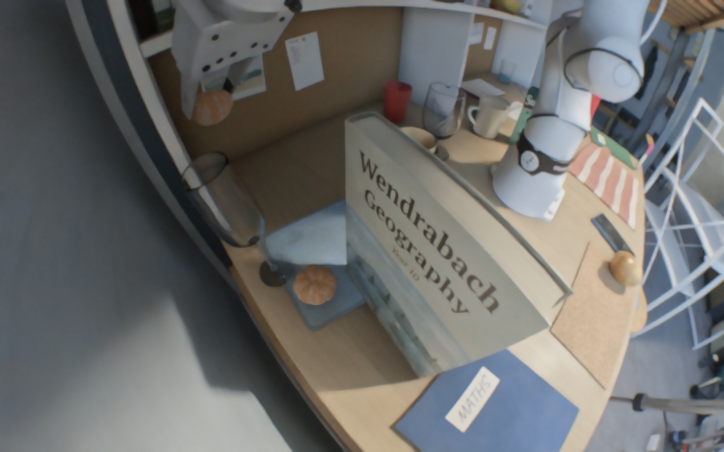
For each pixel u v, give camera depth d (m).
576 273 0.364
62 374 0.069
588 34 0.171
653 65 1.125
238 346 0.498
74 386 0.072
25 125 0.092
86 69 0.256
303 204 0.481
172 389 0.169
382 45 0.613
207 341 0.339
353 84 0.656
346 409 0.272
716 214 0.435
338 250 0.413
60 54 0.156
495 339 0.129
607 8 0.132
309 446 0.409
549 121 0.320
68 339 0.088
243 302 1.028
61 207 0.132
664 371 0.625
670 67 0.398
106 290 0.158
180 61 0.172
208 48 0.157
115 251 0.207
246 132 0.559
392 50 0.645
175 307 0.298
